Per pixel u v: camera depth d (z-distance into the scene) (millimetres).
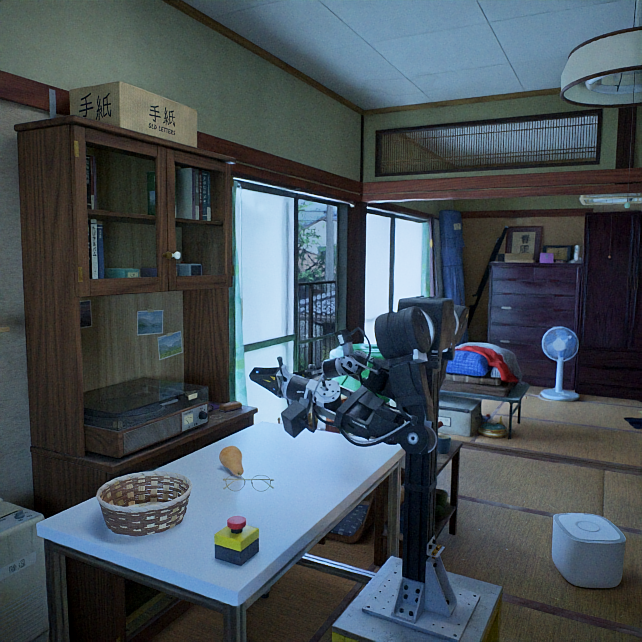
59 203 1701
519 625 2050
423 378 1150
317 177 3574
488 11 2474
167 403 1881
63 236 1706
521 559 2510
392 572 1527
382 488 2403
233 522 1170
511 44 2850
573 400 5366
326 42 2858
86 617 1821
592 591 2264
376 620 1337
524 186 3692
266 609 2134
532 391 5769
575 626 2044
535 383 5999
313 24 2638
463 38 2784
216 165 2245
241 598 1071
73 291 1707
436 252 5827
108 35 2093
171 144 1991
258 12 2512
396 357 1177
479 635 1284
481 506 3053
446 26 2642
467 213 6565
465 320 1459
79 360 1737
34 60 1835
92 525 1313
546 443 4121
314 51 2985
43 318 1782
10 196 1791
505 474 3517
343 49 2954
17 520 1571
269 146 3106
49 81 1888
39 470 1862
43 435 1835
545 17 2523
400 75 3364
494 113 3761
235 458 1645
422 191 4034
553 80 3412
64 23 1925
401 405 1121
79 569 1815
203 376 2480
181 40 2441
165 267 2021
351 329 4360
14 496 1862
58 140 1680
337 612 2119
